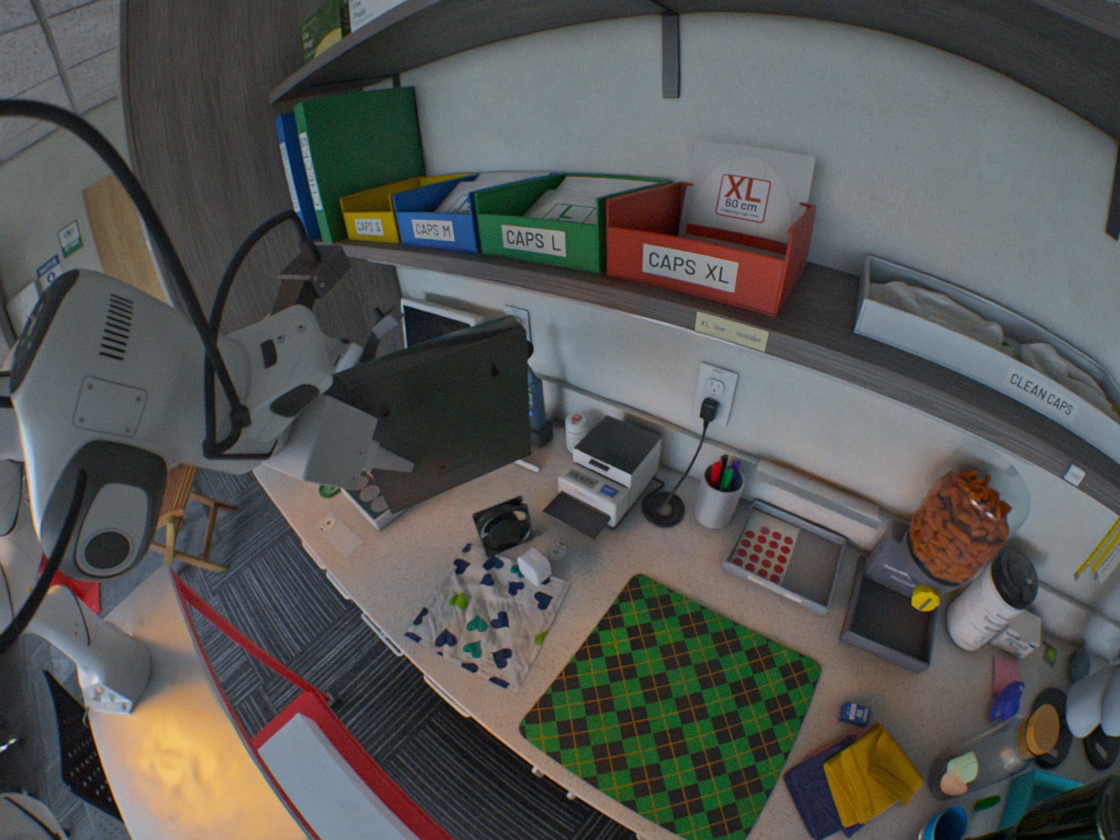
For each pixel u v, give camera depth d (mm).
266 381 220
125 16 216
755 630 581
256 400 215
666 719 491
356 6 439
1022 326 324
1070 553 358
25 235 896
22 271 969
